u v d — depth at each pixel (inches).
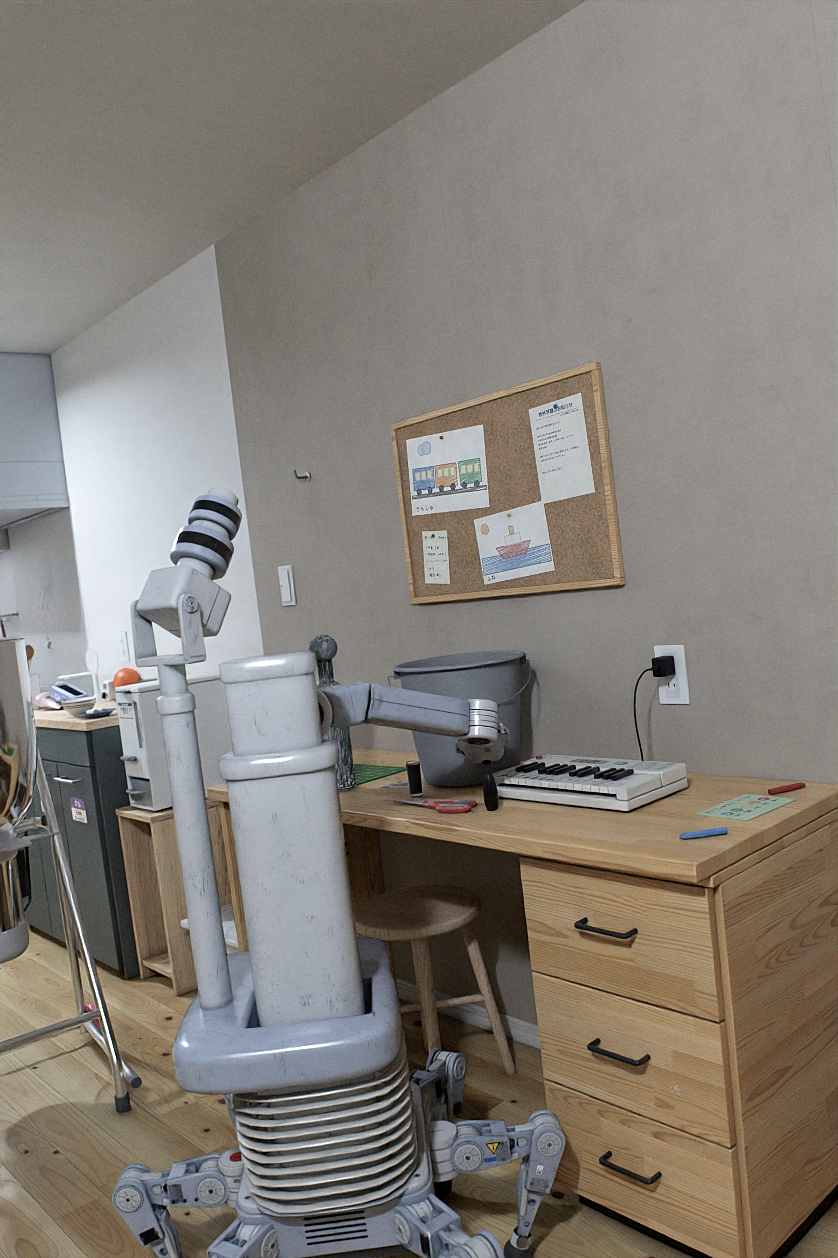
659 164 73.34
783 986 60.94
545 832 65.46
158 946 125.43
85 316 142.46
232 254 117.27
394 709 66.34
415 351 95.63
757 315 69.07
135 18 71.53
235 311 118.16
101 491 151.55
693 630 76.12
